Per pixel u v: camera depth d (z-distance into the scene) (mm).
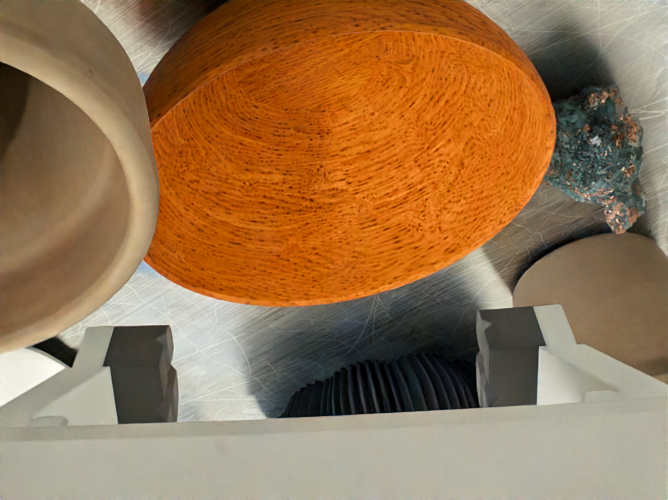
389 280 382
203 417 548
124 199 255
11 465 158
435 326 521
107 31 234
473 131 367
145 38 349
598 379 187
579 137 385
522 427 161
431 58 358
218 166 371
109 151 262
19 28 207
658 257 478
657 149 445
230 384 527
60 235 281
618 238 480
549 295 473
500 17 371
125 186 251
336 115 379
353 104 377
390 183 385
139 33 347
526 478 151
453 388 515
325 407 525
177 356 499
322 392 535
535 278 484
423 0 296
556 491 148
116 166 261
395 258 383
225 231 375
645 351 437
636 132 389
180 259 359
